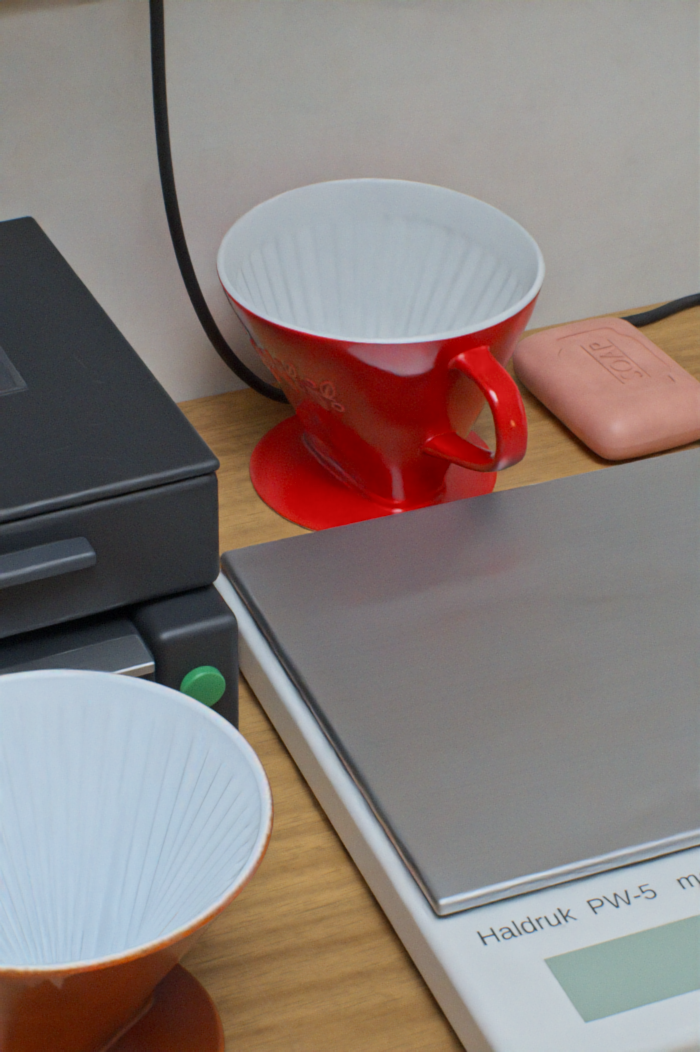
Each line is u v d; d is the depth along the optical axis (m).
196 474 0.832
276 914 0.855
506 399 0.969
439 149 1.114
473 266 1.064
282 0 1.041
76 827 0.796
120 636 0.854
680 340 1.180
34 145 1.031
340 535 0.973
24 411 0.856
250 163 1.078
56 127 1.030
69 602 0.838
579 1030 0.772
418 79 1.089
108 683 0.791
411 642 0.917
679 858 0.838
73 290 0.926
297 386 1.013
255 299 1.054
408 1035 0.809
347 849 0.872
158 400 0.864
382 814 0.840
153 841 0.795
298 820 0.895
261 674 0.927
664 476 1.011
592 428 1.080
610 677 0.902
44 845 0.795
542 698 0.891
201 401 1.127
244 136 1.069
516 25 1.094
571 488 1.003
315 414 1.027
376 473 1.035
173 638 0.846
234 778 0.763
